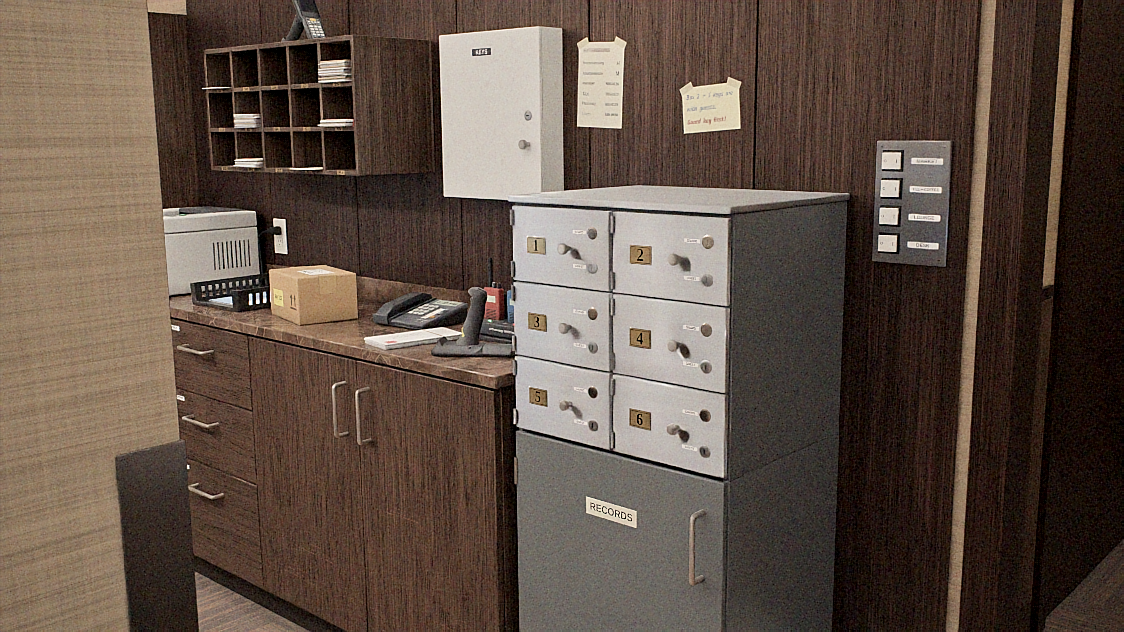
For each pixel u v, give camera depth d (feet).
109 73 2.123
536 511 7.498
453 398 7.835
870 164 6.989
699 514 6.455
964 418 6.867
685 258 6.339
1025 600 9.605
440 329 8.960
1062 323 9.349
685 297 6.378
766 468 6.712
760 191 7.385
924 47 6.645
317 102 9.939
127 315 2.206
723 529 6.430
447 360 7.969
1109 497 11.356
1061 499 10.067
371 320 9.652
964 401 6.851
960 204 6.628
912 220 6.823
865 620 7.478
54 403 2.114
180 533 2.344
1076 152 9.115
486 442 7.658
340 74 9.130
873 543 7.354
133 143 2.175
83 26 2.075
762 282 6.429
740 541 6.574
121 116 2.150
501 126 8.807
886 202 6.924
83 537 2.188
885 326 7.075
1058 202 9.130
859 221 7.096
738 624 6.668
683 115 7.919
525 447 7.484
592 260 6.831
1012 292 6.528
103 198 2.141
